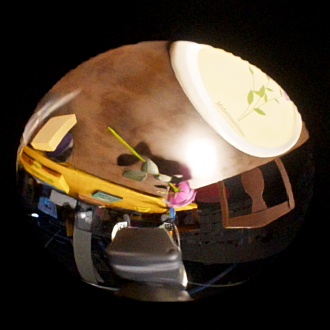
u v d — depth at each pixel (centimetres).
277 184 210.6
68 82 6.2
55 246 191.8
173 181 28.5
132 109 14.3
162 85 10.7
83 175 34.6
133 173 26.6
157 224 319.9
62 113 12.2
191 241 373.9
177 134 18.7
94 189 48.0
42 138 9.2
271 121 11.3
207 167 27.6
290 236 91.9
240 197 300.5
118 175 34.3
